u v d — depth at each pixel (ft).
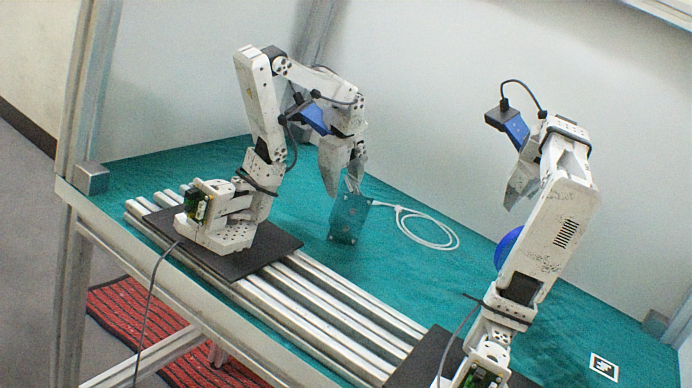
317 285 2.375
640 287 3.157
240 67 2.044
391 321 2.213
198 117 3.293
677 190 2.953
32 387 3.987
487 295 1.934
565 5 3.065
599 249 3.244
